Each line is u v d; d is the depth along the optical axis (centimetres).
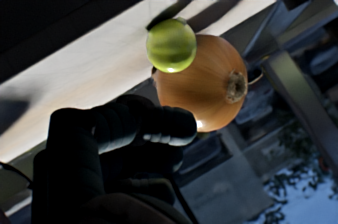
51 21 32.3
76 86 38.0
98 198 14.2
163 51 32.8
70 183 15.5
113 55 35.6
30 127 42.4
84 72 35.4
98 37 29.6
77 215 14.1
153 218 13.5
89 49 30.8
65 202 15.0
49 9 32.5
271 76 122.5
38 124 43.2
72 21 28.0
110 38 31.2
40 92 33.7
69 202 14.9
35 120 41.0
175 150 21.6
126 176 21.7
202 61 39.9
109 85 44.9
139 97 21.2
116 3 28.1
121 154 21.3
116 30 30.3
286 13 82.3
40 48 27.8
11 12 32.6
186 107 40.1
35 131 45.3
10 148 46.1
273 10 69.7
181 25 33.3
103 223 13.5
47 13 32.4
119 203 13.8
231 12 45.5
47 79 31.7
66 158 16.6
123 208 13.7
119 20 28.8
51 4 32.5
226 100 40.3
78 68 33.5
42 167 19.4
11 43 32.2
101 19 27.9
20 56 27.8
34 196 18.3
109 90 47.1
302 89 119.2
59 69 31.2
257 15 77.8
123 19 29.1
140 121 20.2
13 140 43.5
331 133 117.1
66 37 27.9
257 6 50.2
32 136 46.7
